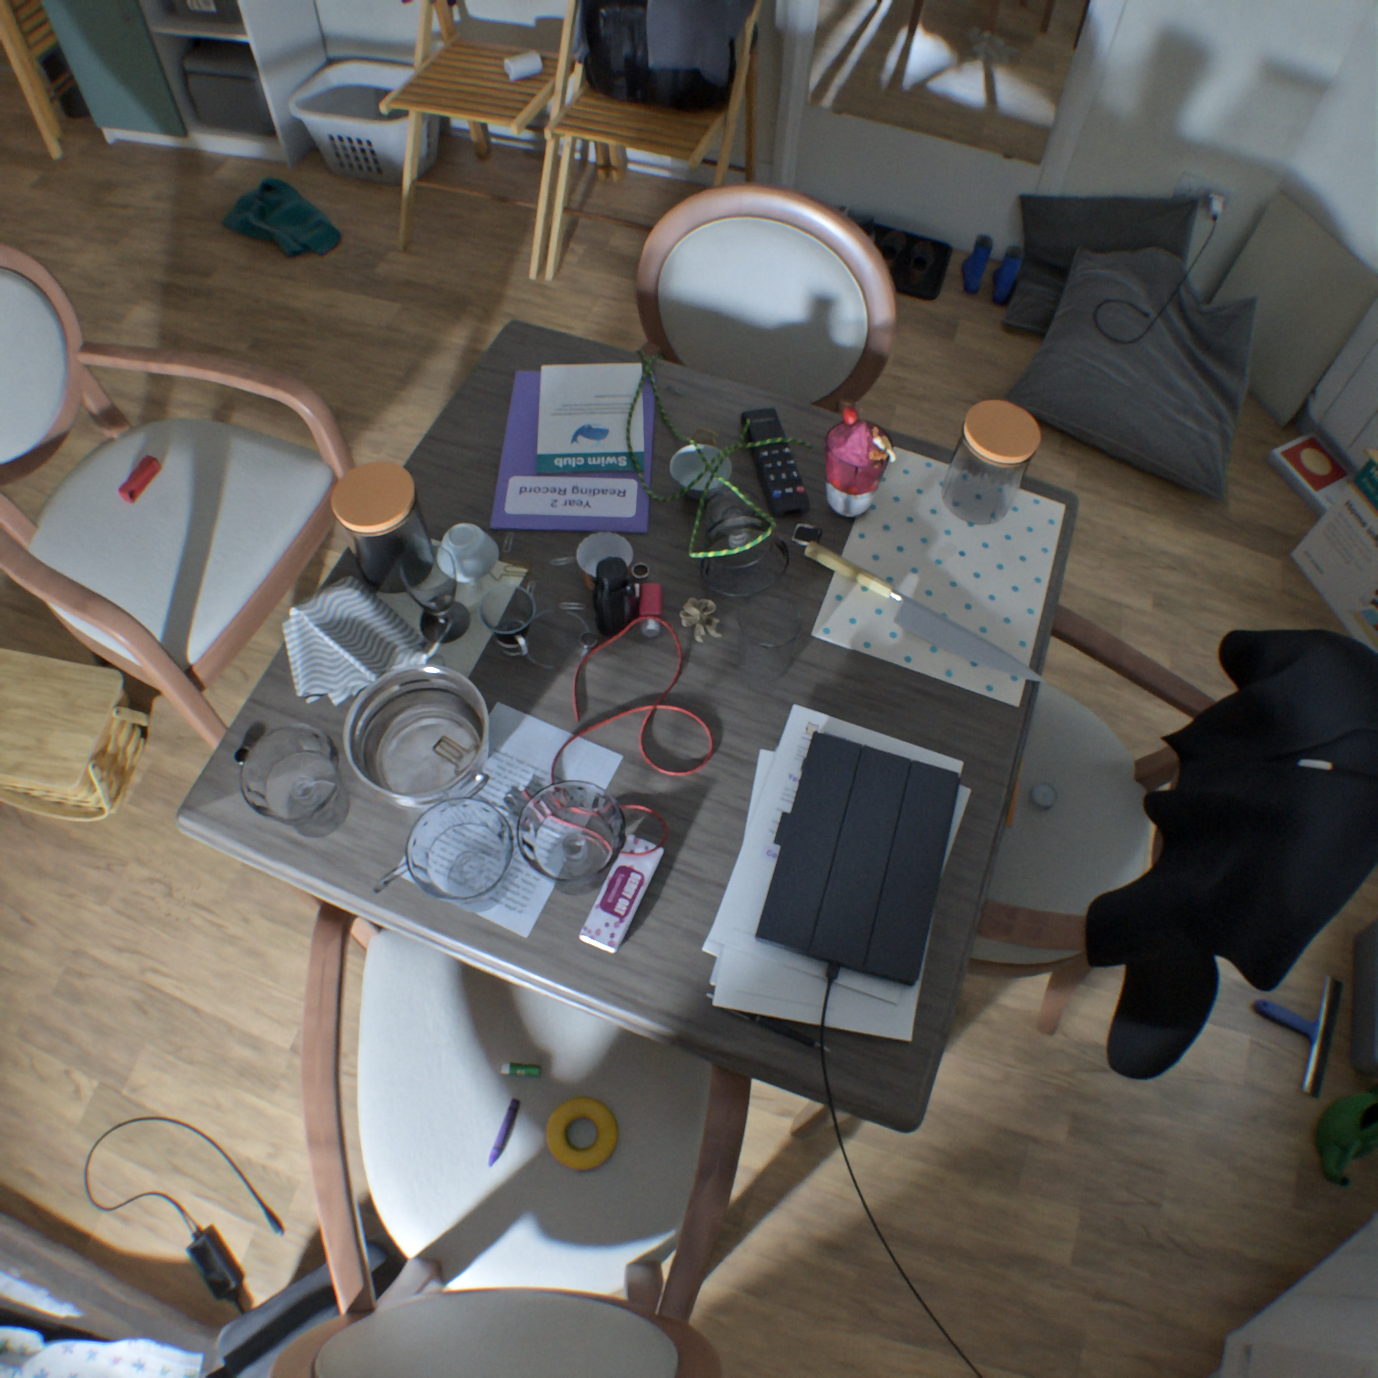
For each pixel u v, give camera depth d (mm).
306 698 1182
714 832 1125
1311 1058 1724
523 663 1217
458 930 1060
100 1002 1708
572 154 2474
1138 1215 1604
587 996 1034
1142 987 1304
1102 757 1481
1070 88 2255
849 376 1557
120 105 2813
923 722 1200
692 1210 1039
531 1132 1202
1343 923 1866
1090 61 2170
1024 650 1252
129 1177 1568
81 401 1639
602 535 1262
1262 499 2391
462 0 2571
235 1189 1574
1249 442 2485
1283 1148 1657
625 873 1084
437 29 2675
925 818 1100
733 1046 1015
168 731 1974
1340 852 970
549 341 1482
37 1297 1324
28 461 1576
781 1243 1579
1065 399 2326
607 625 1217
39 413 1556
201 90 2728
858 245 1403
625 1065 1247
